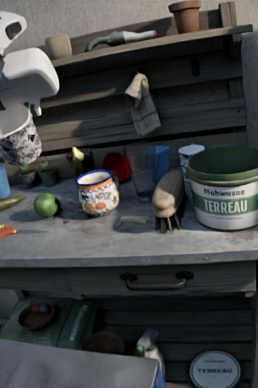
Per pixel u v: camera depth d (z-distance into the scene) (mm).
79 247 719
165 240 680
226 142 987
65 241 755
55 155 1132
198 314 1232
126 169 1039
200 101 1031
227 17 848
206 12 877
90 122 1047
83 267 694
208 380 948
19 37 1051
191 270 678
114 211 851
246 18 894
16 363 482
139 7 941
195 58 899
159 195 691
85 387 425
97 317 1322
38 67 462
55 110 1142
